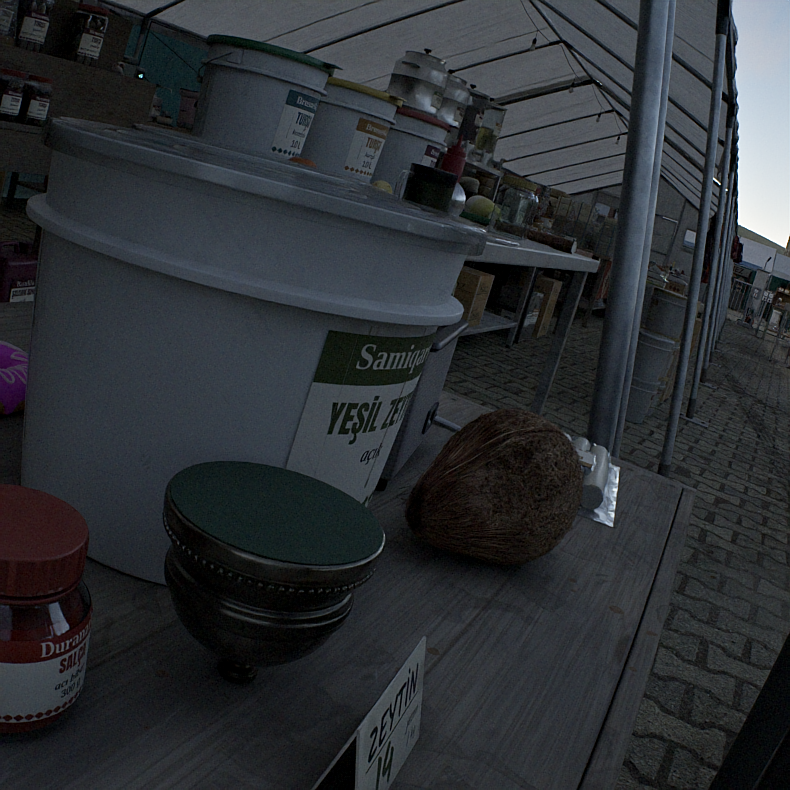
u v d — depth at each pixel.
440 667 0.444
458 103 4.450
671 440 3.124
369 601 0.495
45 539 0.288
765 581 2.559
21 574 0.272
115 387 0.406
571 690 0.454
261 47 1.409
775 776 0.157
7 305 0.868
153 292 0.388
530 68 9.736
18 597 0.275
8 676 0.274
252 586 0.322
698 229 2.998
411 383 0.487
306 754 0.342
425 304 0.452
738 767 0.839
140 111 3.199
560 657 0.490
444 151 4.426
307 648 0.350
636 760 1.423
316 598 0.334
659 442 4.122
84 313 0.405
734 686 1.798
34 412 0.450
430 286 0.447
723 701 1.716
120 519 0.427
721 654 1.950
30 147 2.497
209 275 0.373
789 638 0.819
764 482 3.962
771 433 5.470
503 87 10.437
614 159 16.844
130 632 0.388
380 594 0.508
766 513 3.390
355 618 0.471
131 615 0.403
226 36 1.423
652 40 1.087
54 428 0.433
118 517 0.427
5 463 0.515
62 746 0.296
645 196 1.128
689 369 7.536
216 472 0.380
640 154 1.116
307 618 0.339
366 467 0.480
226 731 0.341
